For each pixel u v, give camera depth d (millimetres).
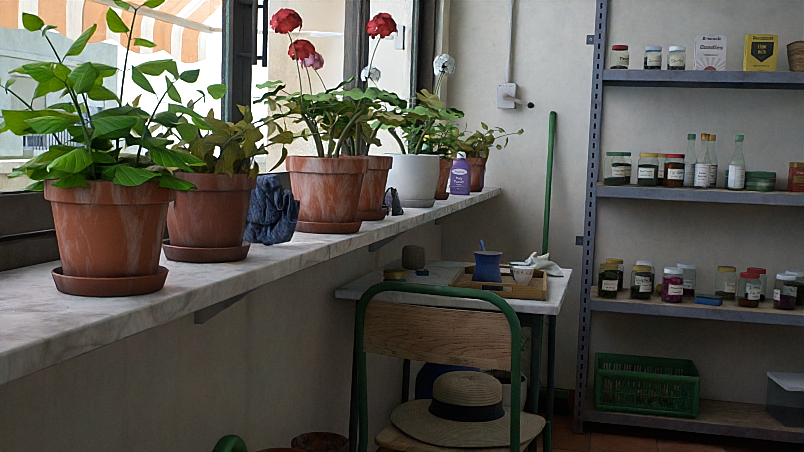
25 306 946
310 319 2309
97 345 888
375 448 3047
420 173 2504
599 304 3483
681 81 3673
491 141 3416
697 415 3460
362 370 2009
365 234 1822
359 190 1801
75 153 968
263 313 1994
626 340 3838
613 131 3775
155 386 1534
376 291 1952
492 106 3887
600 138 3772
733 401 3755
